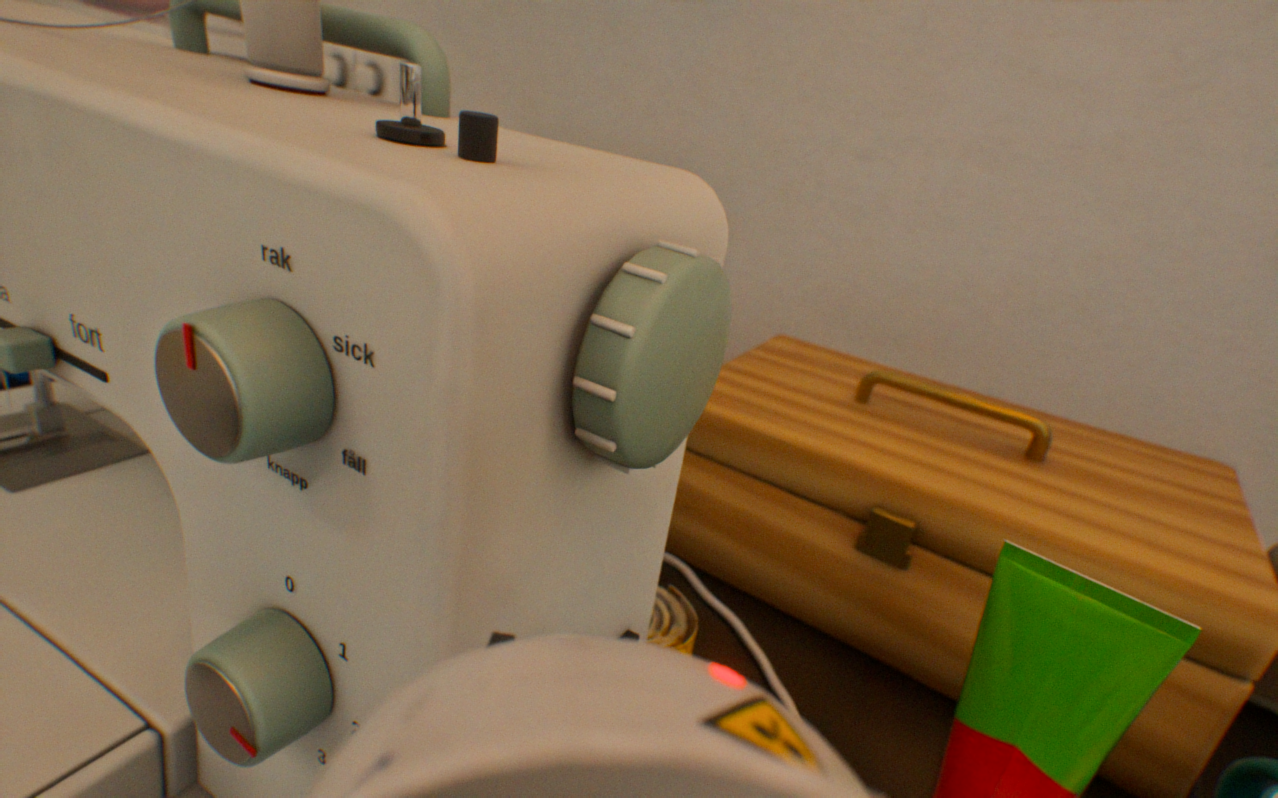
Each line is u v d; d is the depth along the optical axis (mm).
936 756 409
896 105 793
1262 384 705
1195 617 371
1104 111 708
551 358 176
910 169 801
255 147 164
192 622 242
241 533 211
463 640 186
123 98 187
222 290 183
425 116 272
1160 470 493
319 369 165
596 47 961
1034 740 276
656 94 933
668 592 452
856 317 873
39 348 232
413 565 173
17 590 311
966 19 743
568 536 216
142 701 270
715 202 238
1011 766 282
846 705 430
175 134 176
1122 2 685
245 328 158
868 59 796
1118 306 740
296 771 231
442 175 159
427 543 168
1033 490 438
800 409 500
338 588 192
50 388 402
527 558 199
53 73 201
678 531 523
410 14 1111
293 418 163
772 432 462
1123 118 702
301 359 162
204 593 233
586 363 176
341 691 205
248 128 172
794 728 89
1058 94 721
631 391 175
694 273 183
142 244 195
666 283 175
